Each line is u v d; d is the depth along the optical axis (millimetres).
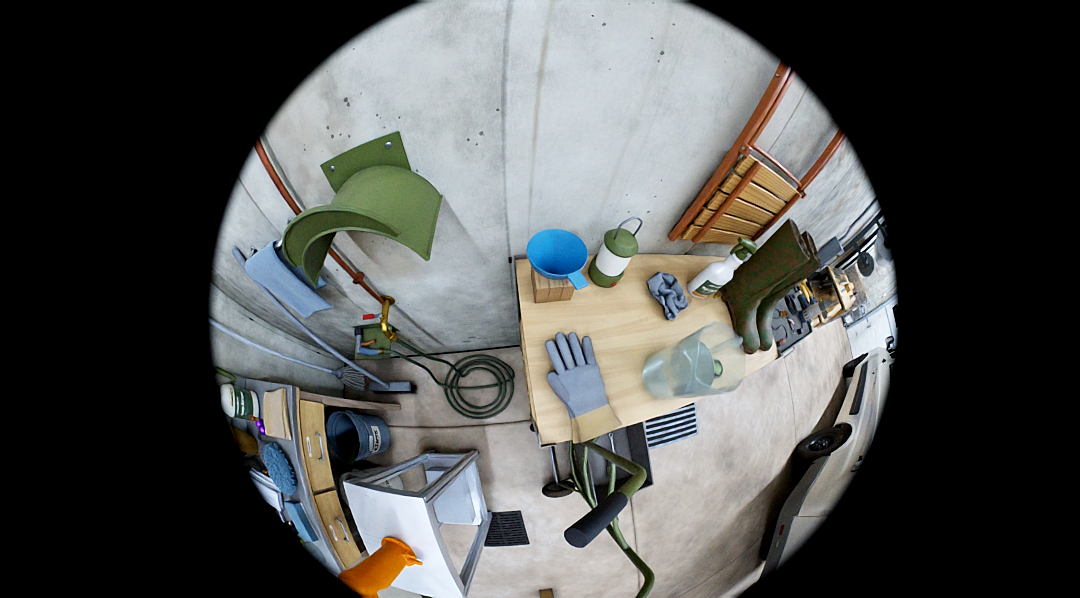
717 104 202
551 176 376
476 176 344
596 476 957
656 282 571
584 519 178
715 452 1231
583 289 584
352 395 1114
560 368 465
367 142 199
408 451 1053
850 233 500
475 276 648
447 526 870
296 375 670
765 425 1331
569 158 342
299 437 315
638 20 85
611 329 548
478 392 1285
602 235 569
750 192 353
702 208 447
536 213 464
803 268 383
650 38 113
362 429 810
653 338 551
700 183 403
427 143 253
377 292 597
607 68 178
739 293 565
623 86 207
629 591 663
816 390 1539
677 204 473
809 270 365
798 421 1347
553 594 634
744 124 223
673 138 296
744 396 1441
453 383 1285
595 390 452
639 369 514
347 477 662
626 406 474
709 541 854
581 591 686
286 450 252
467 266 595
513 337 1274
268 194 134
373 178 235
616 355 522
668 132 285
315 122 105
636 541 922
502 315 956
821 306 626
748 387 1479
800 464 881
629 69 176
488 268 624
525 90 209
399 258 490
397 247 453
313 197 226
